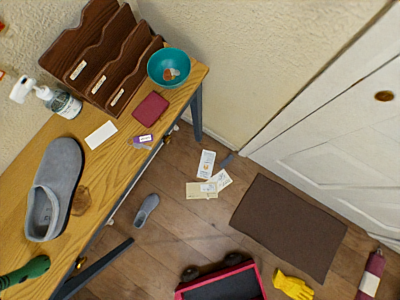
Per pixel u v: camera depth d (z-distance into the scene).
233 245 1.215
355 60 0.328
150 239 1.224
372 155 0.545
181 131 1.386
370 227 1.120
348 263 1.190
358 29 0.299
